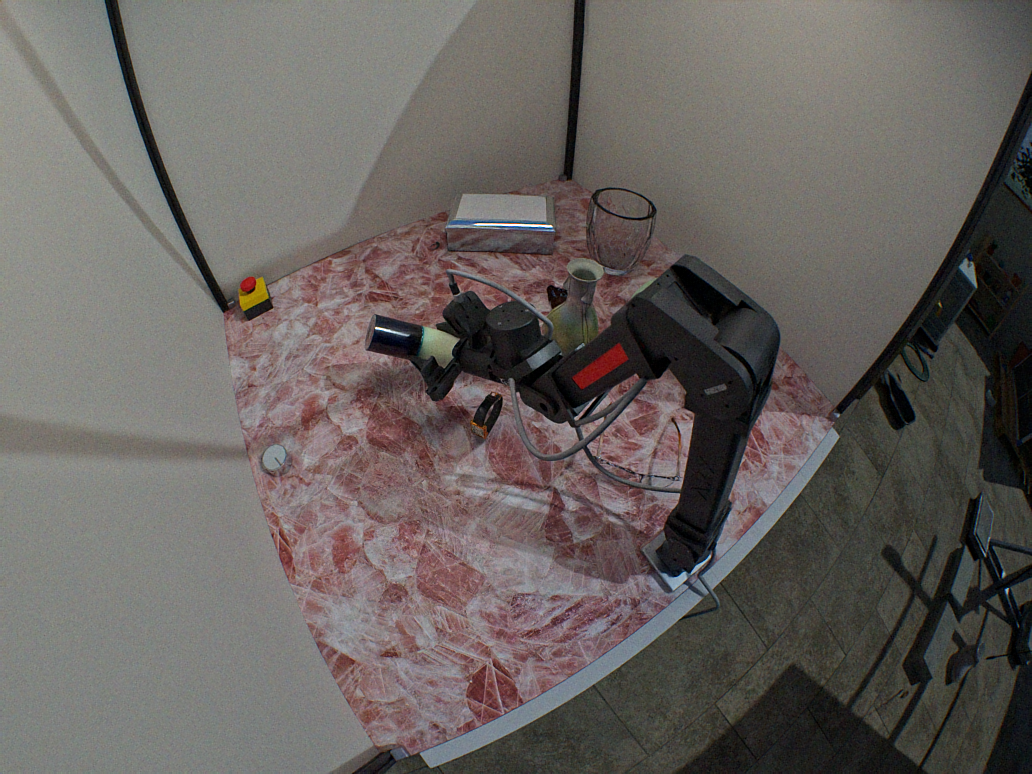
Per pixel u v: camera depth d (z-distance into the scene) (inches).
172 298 20.71
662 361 14.21
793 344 29.46
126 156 14.82
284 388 28.96
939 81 6.61
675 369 11.89
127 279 14.17
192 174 23.54
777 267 27.75
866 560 48.31
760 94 20.07
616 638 19.34
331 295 34.53
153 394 14.43
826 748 29.56
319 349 31.02
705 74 23.02
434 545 22.71
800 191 22.14
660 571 20.98
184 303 23.01
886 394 68.90
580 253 37.18
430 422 27.28
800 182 21.70
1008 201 50.30
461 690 17.90
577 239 38.48
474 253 37.17
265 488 24.42
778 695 38.52
